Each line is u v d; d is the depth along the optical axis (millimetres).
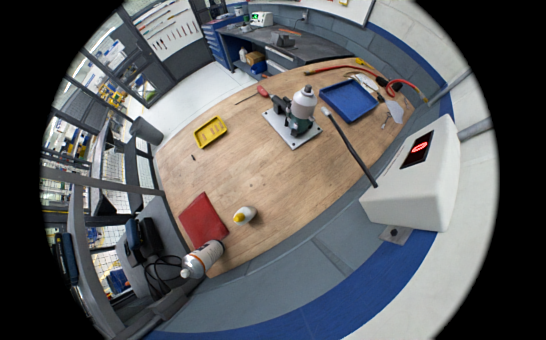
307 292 108
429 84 231
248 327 82
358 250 120
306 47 572
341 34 491
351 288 76
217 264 347
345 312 54
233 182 400
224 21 808
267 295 139
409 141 143
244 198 387
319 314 68
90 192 344
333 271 117
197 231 364
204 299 192
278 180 392
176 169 425
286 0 418
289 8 511
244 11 801
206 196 394
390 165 149
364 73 488
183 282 347
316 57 535
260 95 470
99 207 379
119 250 377
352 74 493
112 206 504
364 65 525
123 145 894
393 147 336
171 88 1776
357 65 520
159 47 886
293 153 407
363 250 113
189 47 1336
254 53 1328
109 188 183
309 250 209
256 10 710
